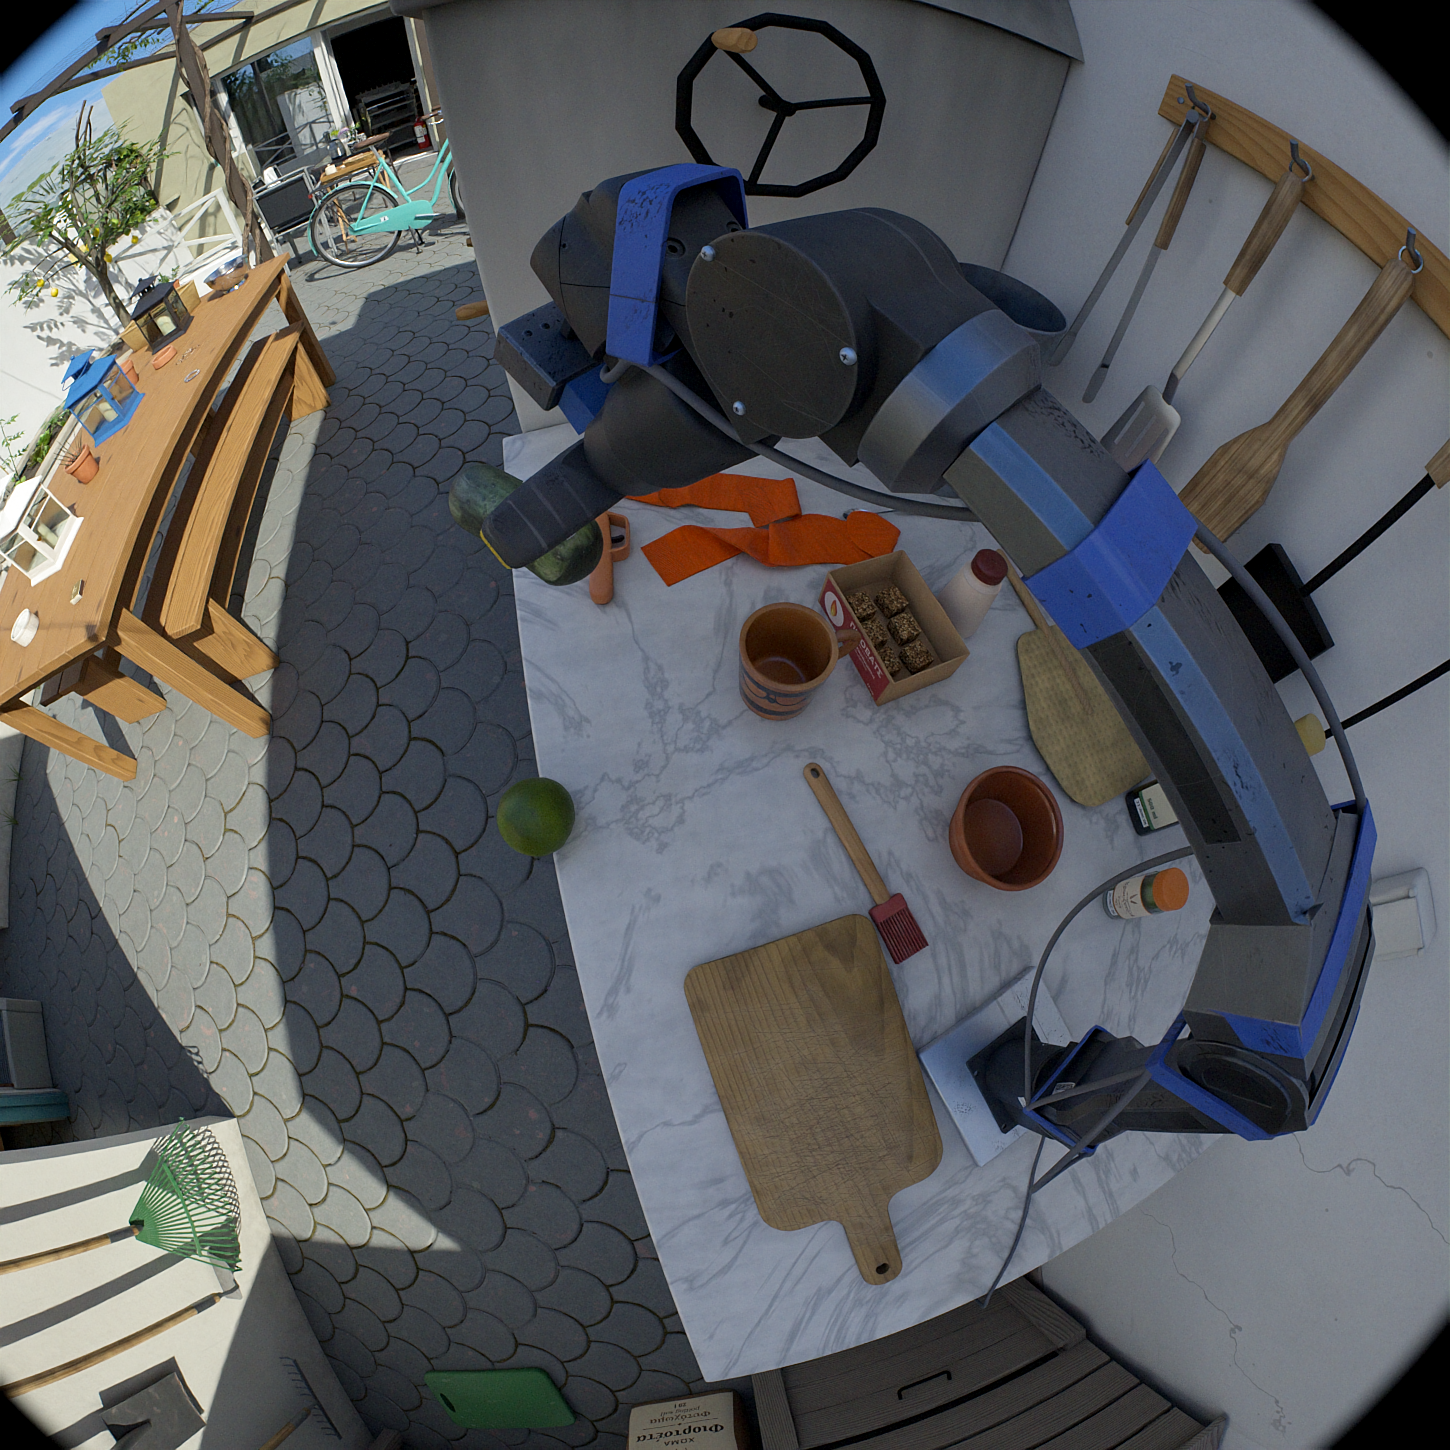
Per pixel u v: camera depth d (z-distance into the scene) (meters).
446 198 3.264
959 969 0.482
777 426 0.134
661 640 0.602
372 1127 1.091
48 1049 0.987
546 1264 0.981
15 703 0.864
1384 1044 0.222
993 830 0.522
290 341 1.610
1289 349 0.248
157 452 0.956
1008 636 0.612
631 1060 0.454
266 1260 0.830
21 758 1.405
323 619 1.615
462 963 1.265
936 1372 0.665
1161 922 0.488
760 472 0.694
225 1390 0.375
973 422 0.101
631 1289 0.962
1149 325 0.401
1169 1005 0.453
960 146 0.392
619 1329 0.909
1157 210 0.299
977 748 0.562
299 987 1.212
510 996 1.241
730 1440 0.618
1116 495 0.101
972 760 0.557
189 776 1.413
